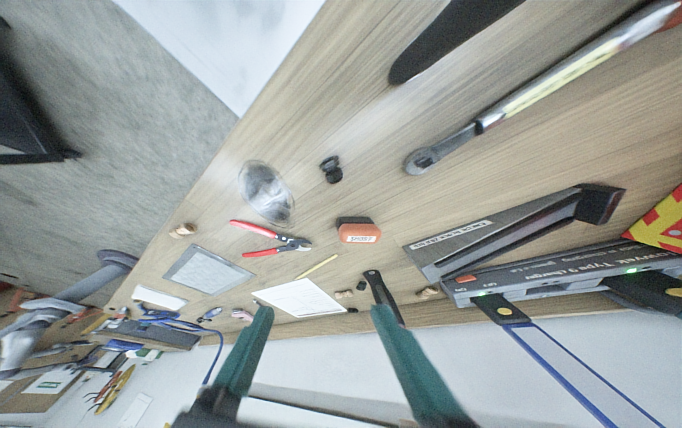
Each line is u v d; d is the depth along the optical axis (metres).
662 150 0.161
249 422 0.057
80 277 2.383
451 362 0.356
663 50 0.118
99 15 0.561
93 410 1.590
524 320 0.264
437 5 0.112
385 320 0.101
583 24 0.113
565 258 0.263
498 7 0.063
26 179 1.118
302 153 0.191
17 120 0.701
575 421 0.238
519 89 0.132
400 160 0.188
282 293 0.497
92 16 0.564
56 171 1.050
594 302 0.289
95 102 0.752
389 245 0.298
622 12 0.108
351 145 0.181
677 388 0.214
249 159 0.201
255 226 0.280
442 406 0.060
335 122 0.166
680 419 0.202
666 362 0.229
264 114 0.166
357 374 0.448
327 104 0.156
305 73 0.142
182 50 0.220
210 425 0.058
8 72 0.697
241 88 0.244
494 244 0.228
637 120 0.147
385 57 0.131
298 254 0.342
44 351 1.491
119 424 1.063
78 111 0.785
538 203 0.203
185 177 1.005
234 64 0.226
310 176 0.211
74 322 3.339
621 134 0.155
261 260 0.371
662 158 0.166
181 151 0.888
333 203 0.240
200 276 0.452
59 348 1.574
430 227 0.258
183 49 0.219
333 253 0.330
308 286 0.447
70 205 1.274
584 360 0.266
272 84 0.149
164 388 1.047
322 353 0.555
